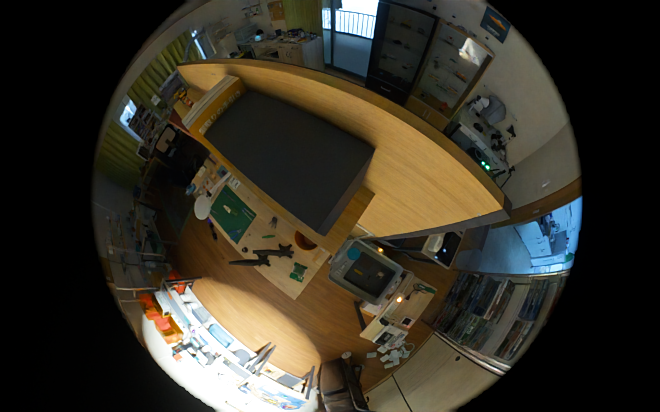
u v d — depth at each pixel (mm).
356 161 226
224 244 1636
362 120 205
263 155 229
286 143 234
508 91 744
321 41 1745
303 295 1513
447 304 1264
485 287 875
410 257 1475
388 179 297
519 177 1197
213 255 1590
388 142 212
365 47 1695
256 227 996
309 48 1713
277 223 1005
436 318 1240
